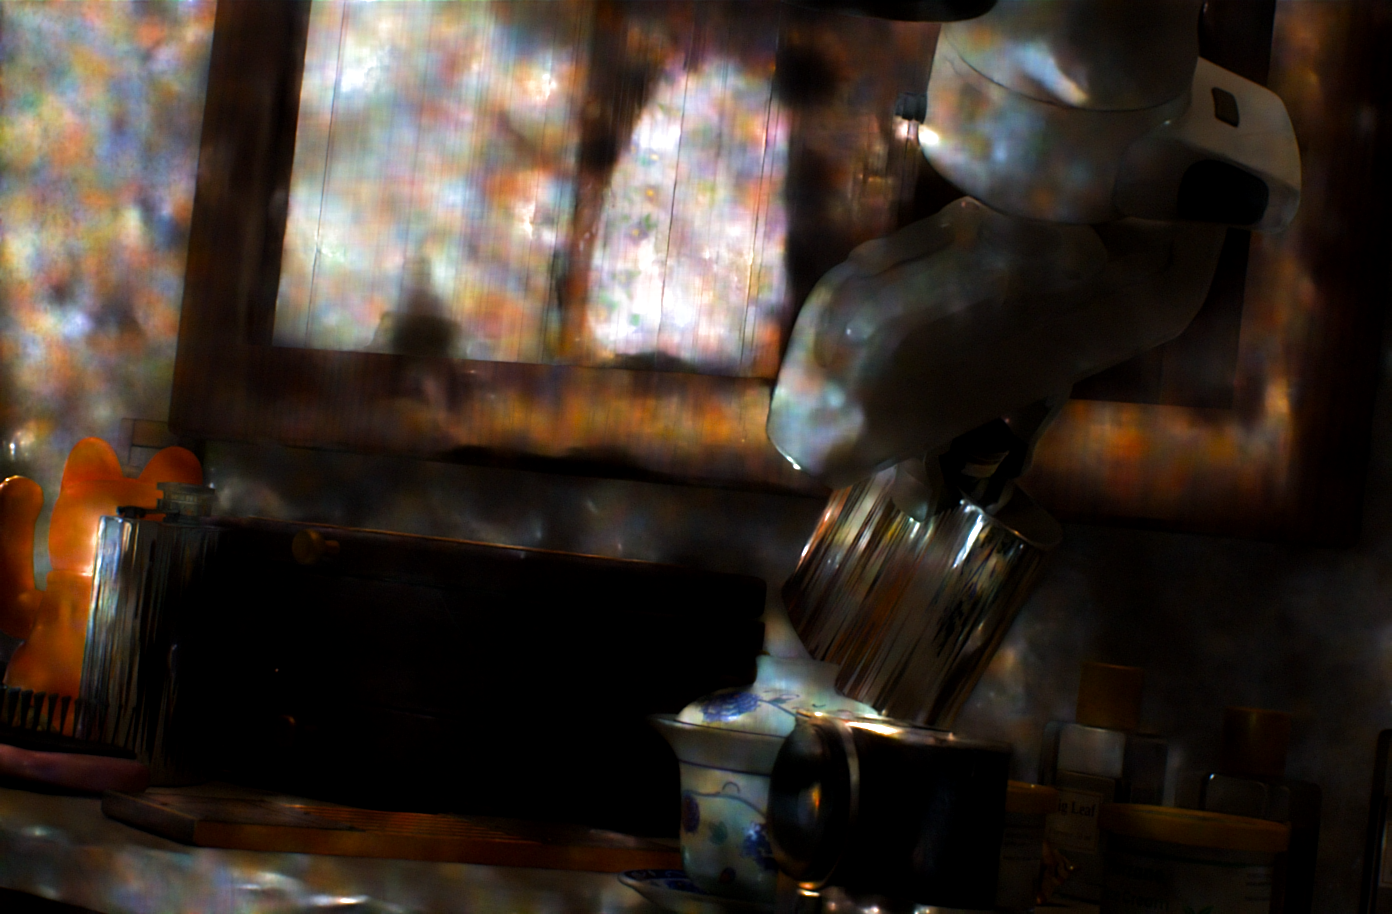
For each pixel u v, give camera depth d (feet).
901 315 4.080
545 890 4.377
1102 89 3.997
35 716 4.974
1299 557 5.277
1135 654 5.464
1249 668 5.319
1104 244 4.310
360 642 5.318
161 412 7.163
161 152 7.243
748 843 4.157
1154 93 4.026
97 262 7.355
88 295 7.366
